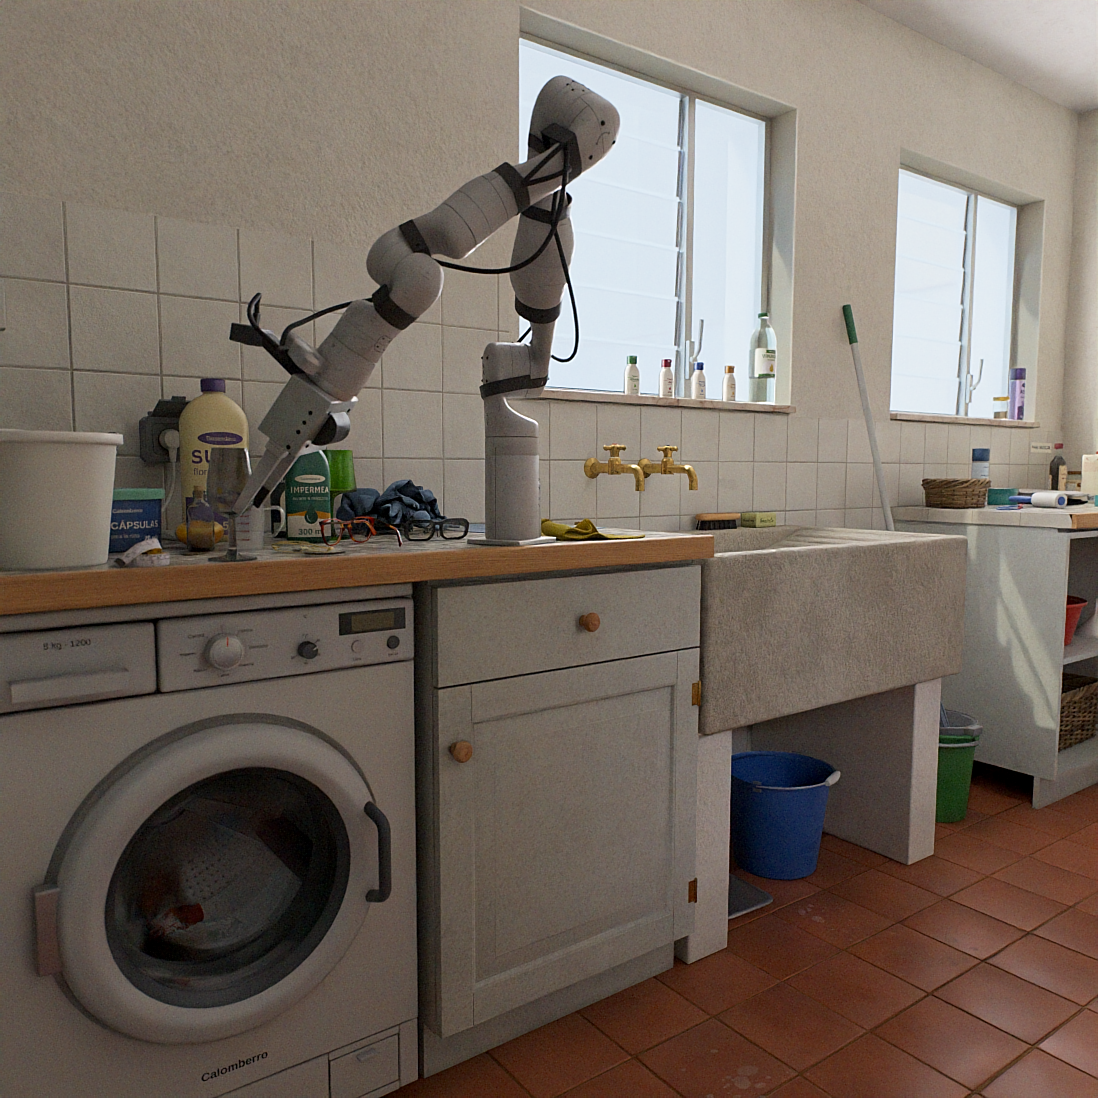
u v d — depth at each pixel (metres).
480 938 1.494
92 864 1.123
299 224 1.815
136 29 1.614
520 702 1.497
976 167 3.253
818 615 1.946
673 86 2.504
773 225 2.763
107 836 1.131
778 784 2.453
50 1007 1.148
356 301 1.154
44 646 1.107
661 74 2.442
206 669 1.225
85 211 1.582
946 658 2.267
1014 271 3.656
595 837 1.620
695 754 1.756
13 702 1.069
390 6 1.893
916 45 2.985
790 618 1.891
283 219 1.796
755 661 1.835
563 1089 1.489
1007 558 2.755
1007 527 2.750
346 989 1.394
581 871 1.607
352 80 1.857
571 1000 1.694
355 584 1.279
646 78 2.445
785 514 2.762
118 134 1.610
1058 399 3.751
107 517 1.187
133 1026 1.169
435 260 1.205
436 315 2.004
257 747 1.236
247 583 1.188
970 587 2.855
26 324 1.543
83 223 1.582
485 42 2.033
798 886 2.217
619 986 1.766
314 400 1.143
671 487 2.470
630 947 1.692
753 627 1.824
